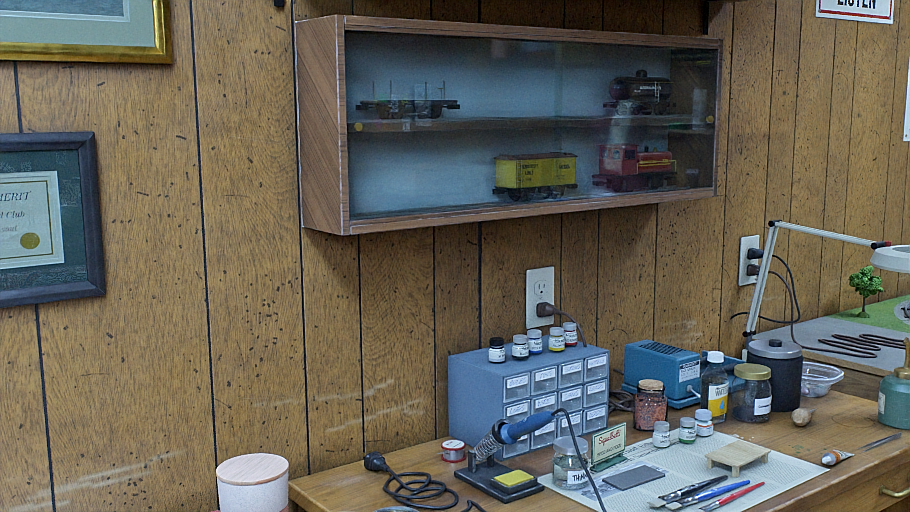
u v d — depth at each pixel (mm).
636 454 1491
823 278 2300
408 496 1319
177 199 1258
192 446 1320
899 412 1603
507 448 1507
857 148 2317
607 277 1811
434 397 1583
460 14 1509
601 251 1791
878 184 2404
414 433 1566
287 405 1407
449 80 1498
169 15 1205
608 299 1822
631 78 1679
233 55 1280
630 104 1603
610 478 1384
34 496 1194
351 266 1444
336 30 1229
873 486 1498
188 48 1240
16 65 1116
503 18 1565
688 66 1788
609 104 1664
